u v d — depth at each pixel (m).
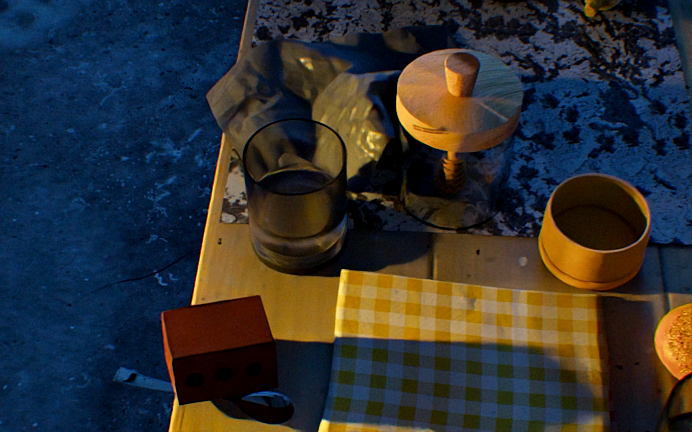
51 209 2.133
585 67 1.100
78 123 2.276
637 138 1.039
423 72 0.925
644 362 0.886
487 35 1.132
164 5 2.506
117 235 2.091
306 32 1.138
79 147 2.233
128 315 1.977
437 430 0.844
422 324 0.904
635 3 1.163
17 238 2.091
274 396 0.870
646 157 1.024
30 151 2.229
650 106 1.065
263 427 0.857
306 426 0.858
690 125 1.049
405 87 0.914
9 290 2.015
